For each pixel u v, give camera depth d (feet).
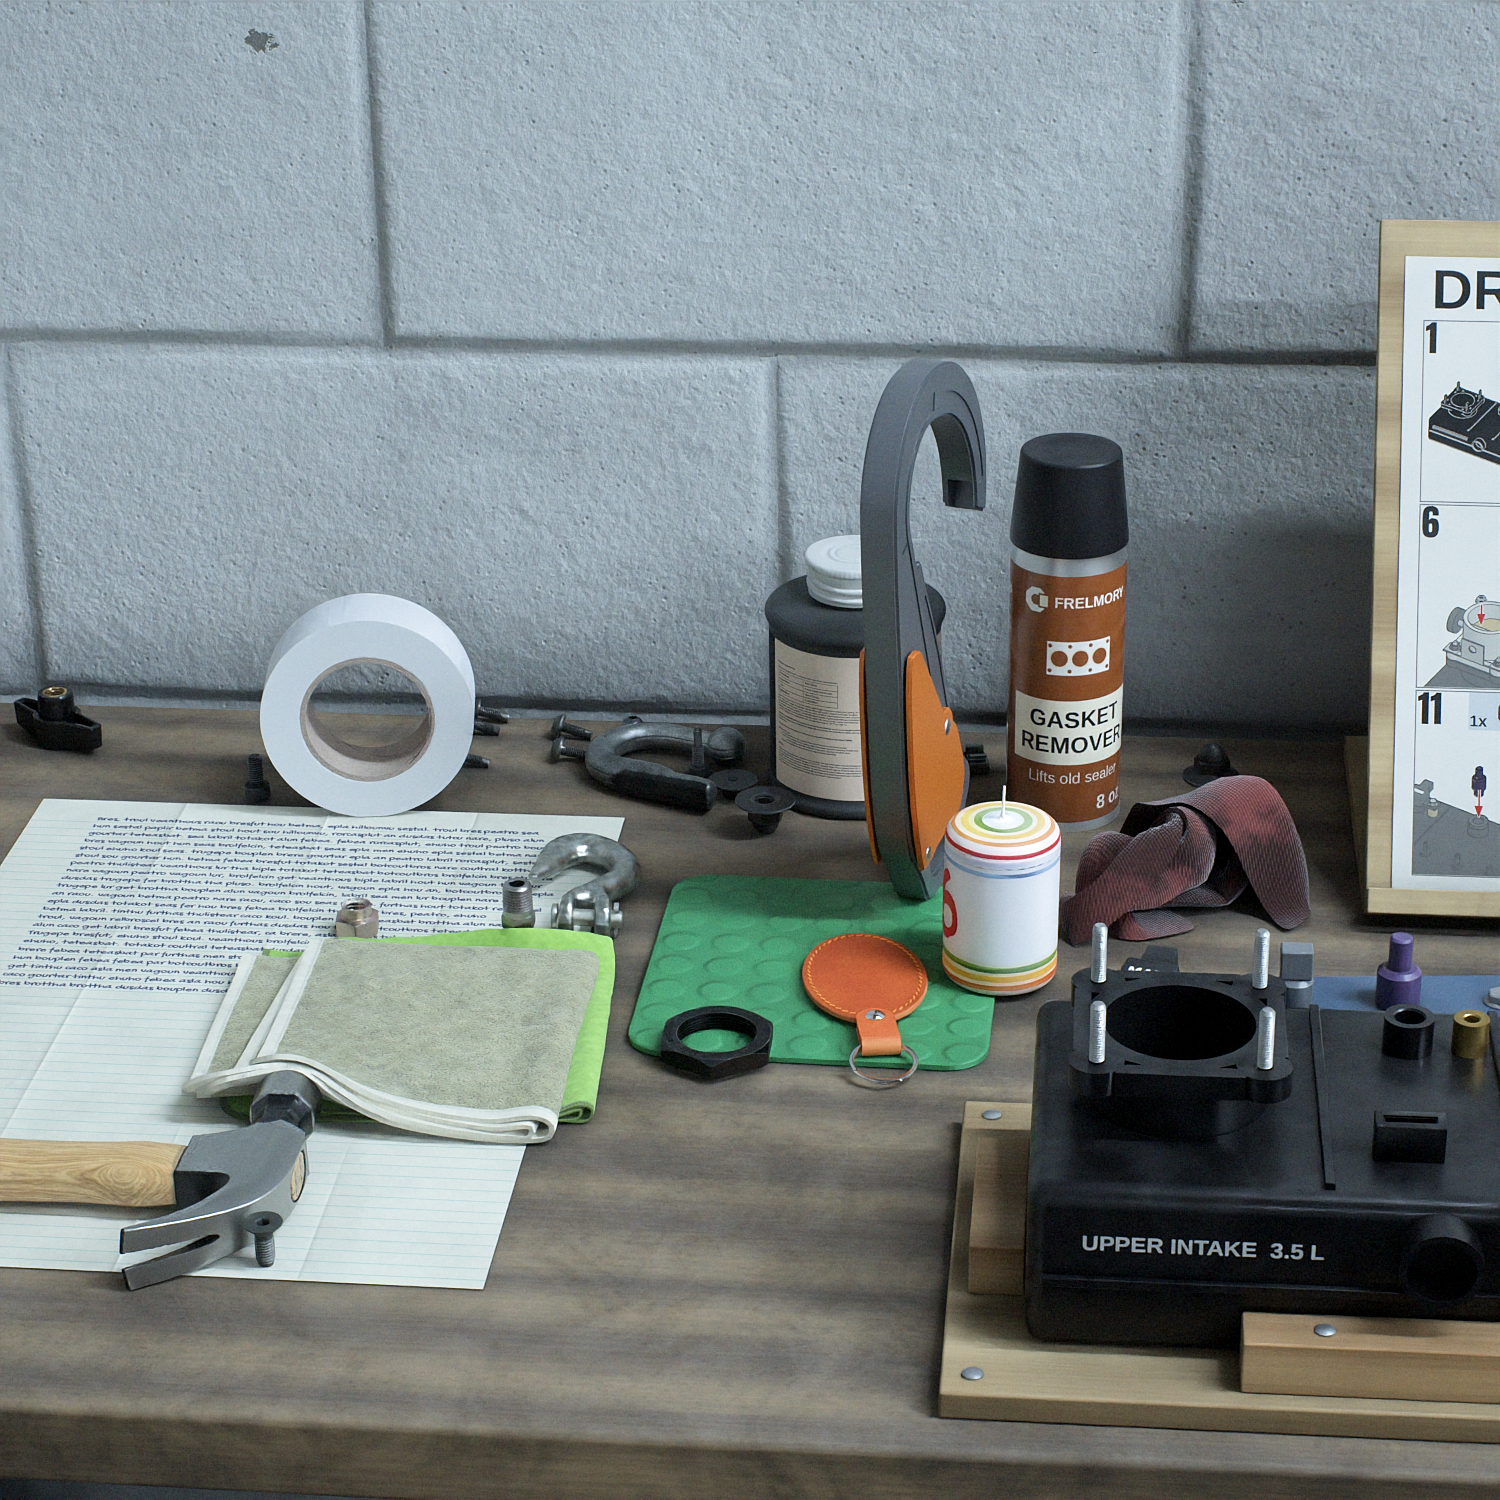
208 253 5.895
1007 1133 4.762
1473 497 5.408
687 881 5.518
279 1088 4.787
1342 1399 4.197
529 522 6.044
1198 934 5.357
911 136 5.690
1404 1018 4.504
